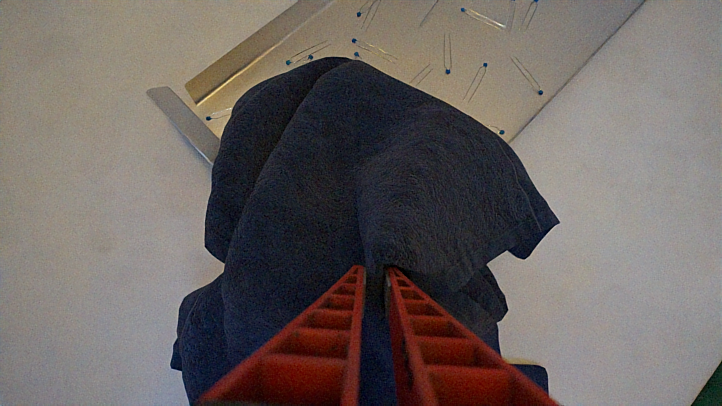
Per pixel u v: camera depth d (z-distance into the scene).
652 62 0.291
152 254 0.228
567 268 0.243
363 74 0.232
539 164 0.261
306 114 0.212
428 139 0.195
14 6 0.268
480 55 0.280
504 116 0.268
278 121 0.216
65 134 0.245
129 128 0.249
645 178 0.264
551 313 0.234
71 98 0.252
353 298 0.105
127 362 0.211
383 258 0.137
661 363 0.230
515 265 0.241
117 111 0.251
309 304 0.166
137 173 0.241
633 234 0.252
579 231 0.250
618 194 0.259
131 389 0.208
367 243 0.140
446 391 0.064
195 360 0.191
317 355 0.078
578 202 0.255
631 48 0.294
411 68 0.273
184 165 0.244
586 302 0.237
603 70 0.286
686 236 0.254
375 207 0.161
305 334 0.078
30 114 0.247
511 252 0.240
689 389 0.227
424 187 0.170
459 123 0.212
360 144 0.222
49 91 0.252
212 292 0.194
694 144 0.274
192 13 0.276
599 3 0.302
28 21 0.266
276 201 0.179
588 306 0.237
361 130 0.224
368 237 0.148
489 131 0.223
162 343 0.215
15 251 0.223
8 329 0.211
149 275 0.225
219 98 0.257
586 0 0.302
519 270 0.240
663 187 0.263
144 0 0.276
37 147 0.241
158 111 0.253
